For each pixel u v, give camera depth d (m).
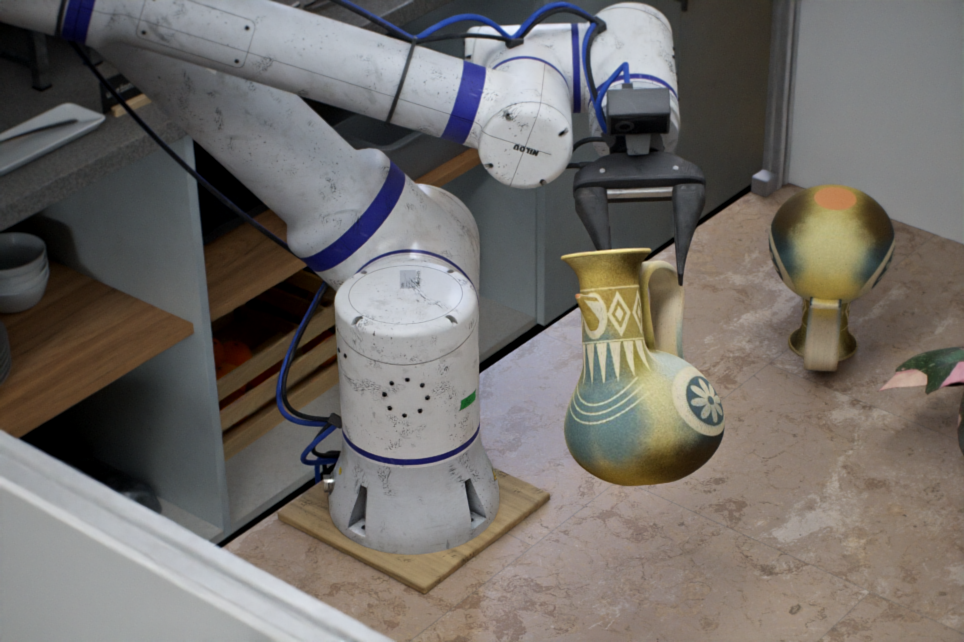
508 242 4.037
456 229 2.541
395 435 2.387
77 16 2.171
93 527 1.155
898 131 3.033
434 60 2.255
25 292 3.312
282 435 3.771
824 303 2.655
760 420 2.693
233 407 3.673
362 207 2.451
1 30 3.272
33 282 3.316
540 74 2.296
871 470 2.605
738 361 2.804
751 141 4.481
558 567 2.454
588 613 2.387
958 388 2.751
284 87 2.247
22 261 3.382
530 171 2.268
